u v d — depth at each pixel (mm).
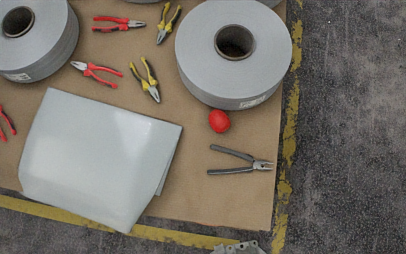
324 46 1429
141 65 1117
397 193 1248
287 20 1467
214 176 1012
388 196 1246
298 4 1490
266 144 1034
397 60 1404
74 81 1109
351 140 1313
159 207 992
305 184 1273
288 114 1350
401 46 1423
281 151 1310
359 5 1485
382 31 1445
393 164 1280
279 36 991
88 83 1106
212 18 1012
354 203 1245
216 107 1047
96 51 1136
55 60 1060
